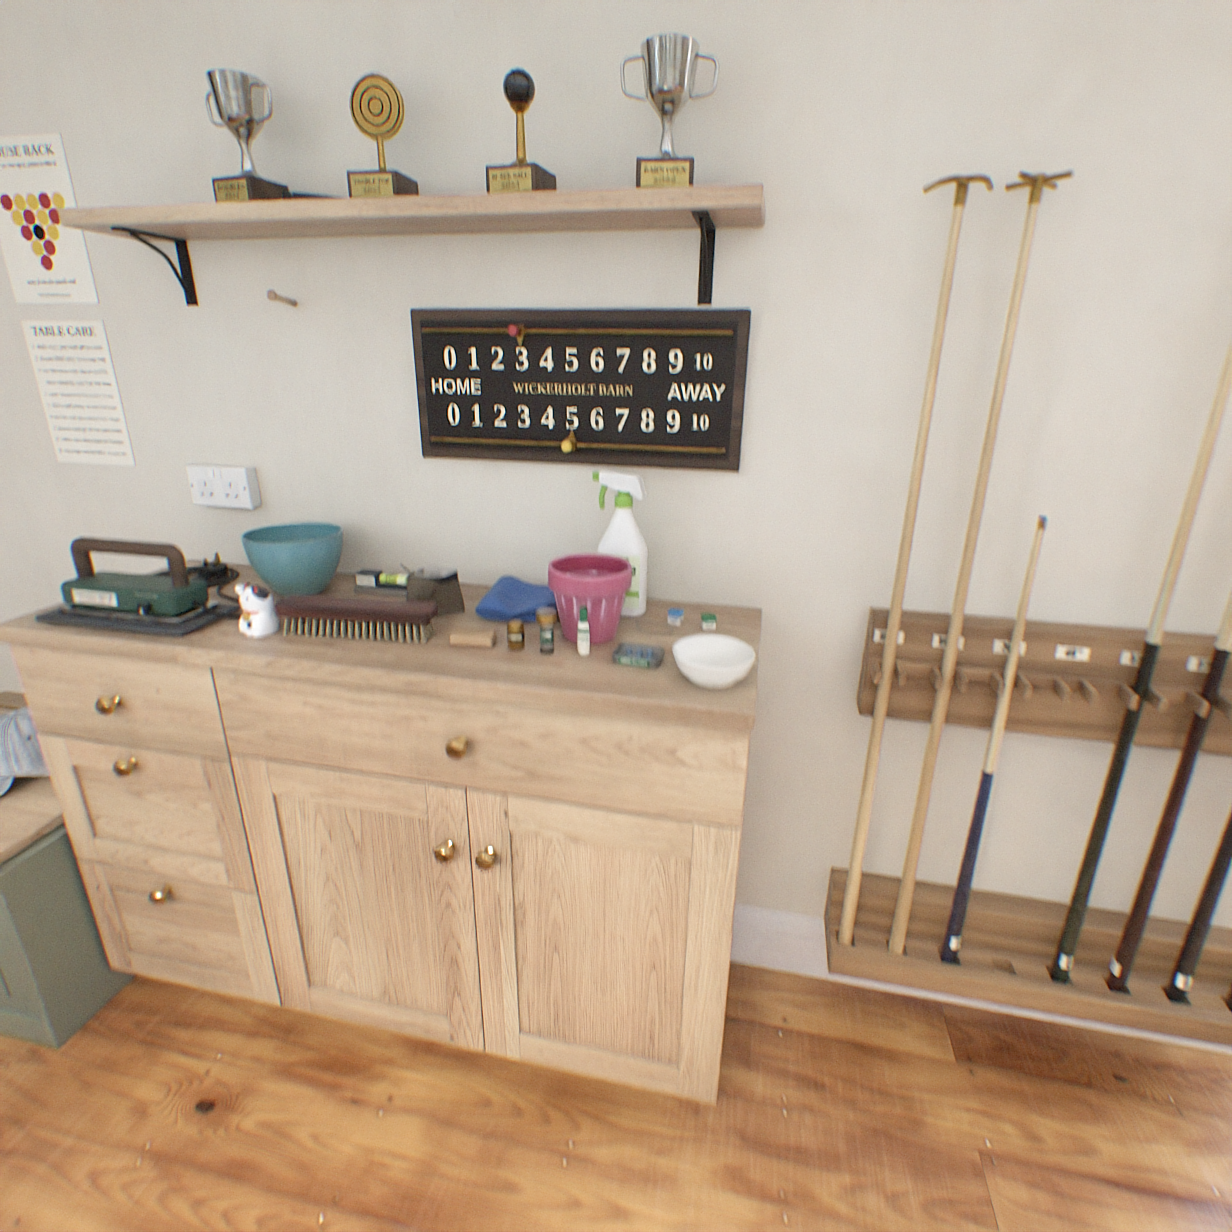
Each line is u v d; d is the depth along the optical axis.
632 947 1.159
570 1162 1.216
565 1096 1.324
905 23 0.996
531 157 1.159
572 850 1.116
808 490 1.245
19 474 1.616
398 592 1.365
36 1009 1.381
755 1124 1.280
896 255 1.094
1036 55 0.977
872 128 1.046
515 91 1.033
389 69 1.160
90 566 1.233
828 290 1.131
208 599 1.244
